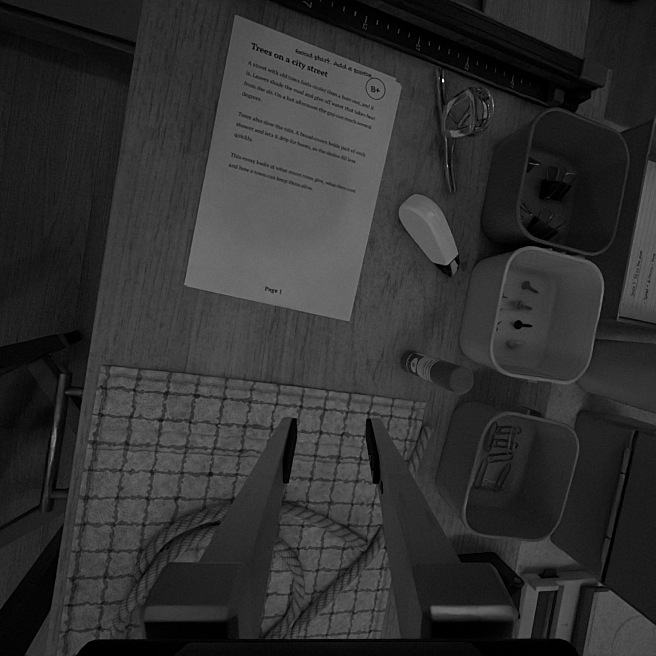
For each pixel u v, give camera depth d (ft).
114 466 0.980
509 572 1.234
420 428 1.213
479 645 0.184
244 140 1.004
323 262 1.088
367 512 1.187
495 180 1.165
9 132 2.887
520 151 1.067
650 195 1.459
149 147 0.949
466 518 1.157
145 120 0.942
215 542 0.277
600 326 1.474
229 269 1.020
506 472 1.317
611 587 1.243
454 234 1.199
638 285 1.479
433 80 1.138
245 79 0.992
